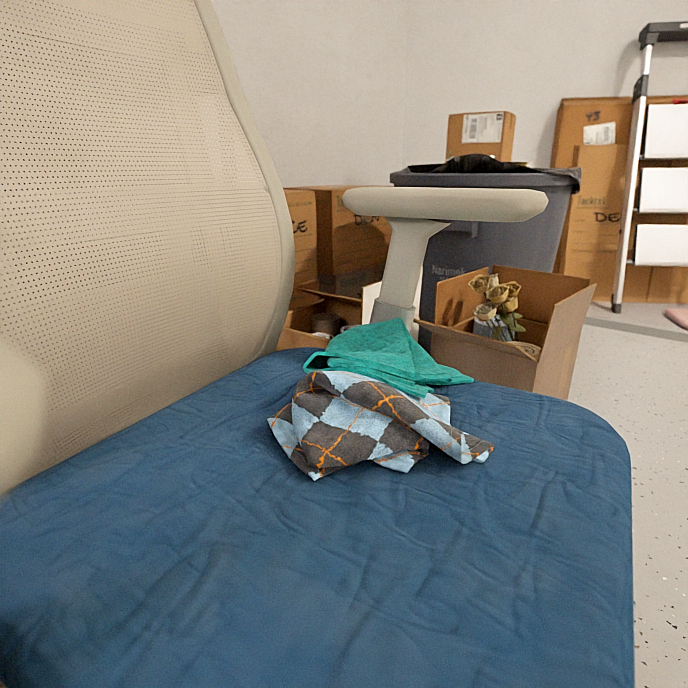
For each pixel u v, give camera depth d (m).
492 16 2.363
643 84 2.237
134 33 0.509
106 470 0.397
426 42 2.440
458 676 0.235
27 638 0.258
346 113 2.209
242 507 0.353
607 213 2.459
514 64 2.428
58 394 0.424
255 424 0.467
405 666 0.240
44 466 0.431
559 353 1.038
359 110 2.279
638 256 2.324
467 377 0.559
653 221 2.441
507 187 1.192
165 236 0.505
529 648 0.248
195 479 0.385
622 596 0.285
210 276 0.556
